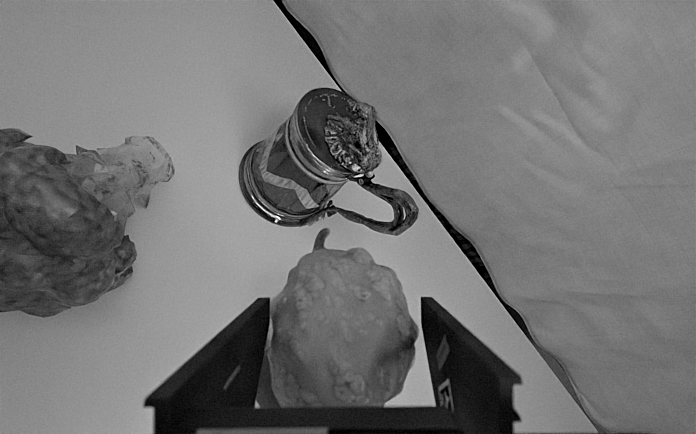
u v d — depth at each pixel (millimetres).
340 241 469
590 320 547
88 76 362
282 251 420
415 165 575
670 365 517
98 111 357
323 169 323
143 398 308
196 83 425
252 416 65
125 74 383
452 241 591
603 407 620
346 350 118
